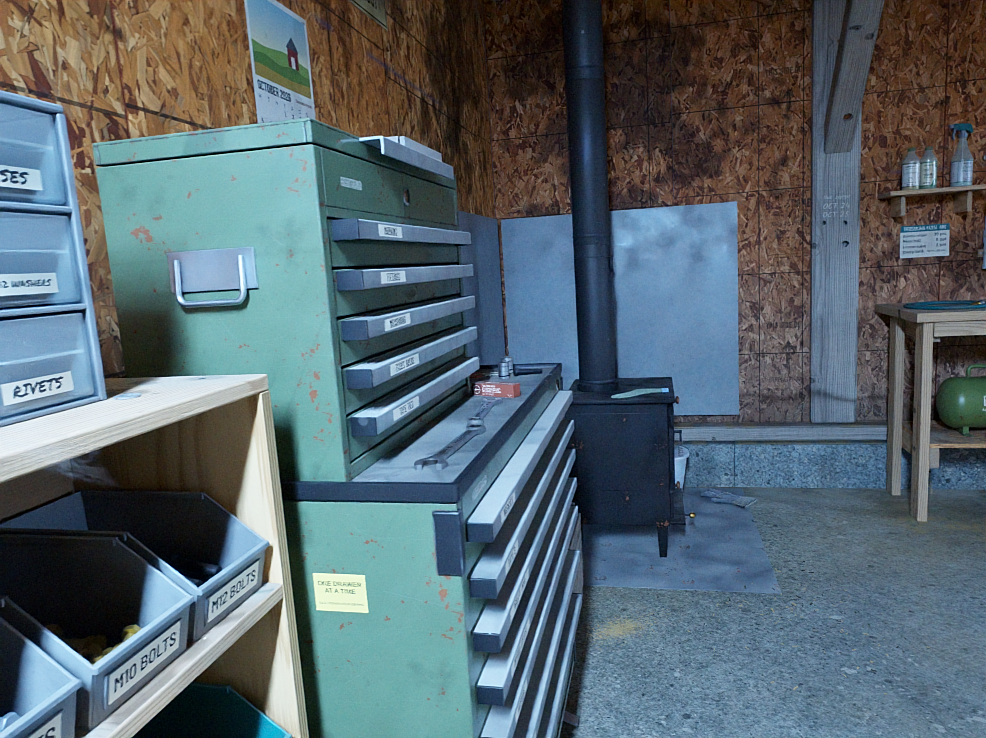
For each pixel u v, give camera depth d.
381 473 0.918
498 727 0.934
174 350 0.901
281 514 0.806
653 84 3.496
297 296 0.851
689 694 1.940
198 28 1.327
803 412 3.593
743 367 3.622
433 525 0.836
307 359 0.862
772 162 3.435
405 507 0.843
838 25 3.225
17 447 0.487
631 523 2.815
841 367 3.461
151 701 0.595
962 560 2.637
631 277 3.644
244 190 0.844
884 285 3.415
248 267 0.855
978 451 3.333
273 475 0.792
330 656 0.901
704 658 2.107
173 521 0.810
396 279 0.978
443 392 1.294
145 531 0.821
